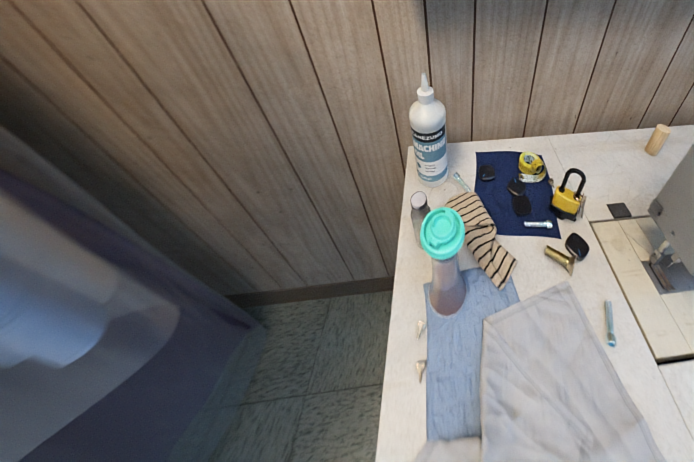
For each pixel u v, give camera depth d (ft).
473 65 1.781
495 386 0.970
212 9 1.419
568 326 1.137
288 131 1.929
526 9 1.593
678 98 2.135
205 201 2.259
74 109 1.664
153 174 2.030
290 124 1.895
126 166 1.960
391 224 2.735
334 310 3.410
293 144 2.002
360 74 1.726
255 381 2.907
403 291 1.243
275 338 3.193
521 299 1.217
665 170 1.797
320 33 1.550
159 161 1.965
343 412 2.730
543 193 1.654
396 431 0.915
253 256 2.814
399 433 0.912
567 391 0.985
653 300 1.213
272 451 2.537
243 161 2.048
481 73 1.815
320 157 2.105
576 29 1.700
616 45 1.797
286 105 1.803
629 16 1.686
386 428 0.920
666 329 1.131
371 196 2.445
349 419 2.693
